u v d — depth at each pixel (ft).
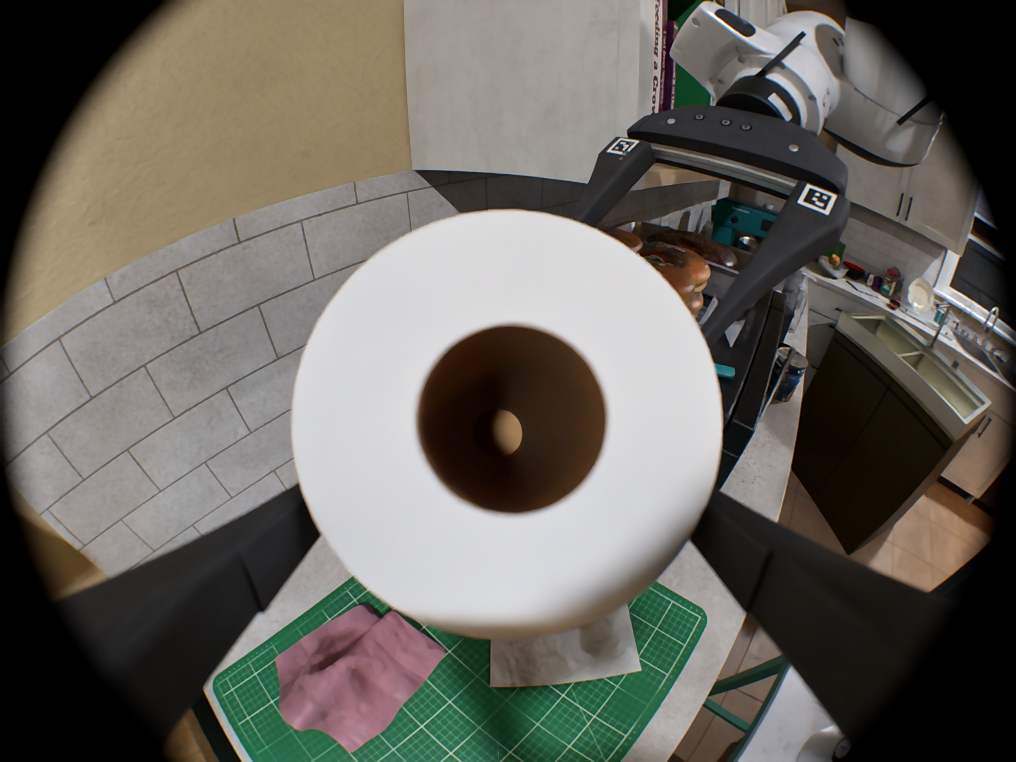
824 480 4.649
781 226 0.463
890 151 0.482
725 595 1.440
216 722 1.001
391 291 0.259
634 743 0.952
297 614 1.381
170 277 0.869
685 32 0.566
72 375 0.654
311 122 1.029
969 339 3.858
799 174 0.472
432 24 0.963
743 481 1.990
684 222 4.623
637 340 0.261
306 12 0.755
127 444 0.887
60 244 0.511
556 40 0.773
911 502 3.424
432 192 1.567
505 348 0.327
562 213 2.394
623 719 1.040
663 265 1.388
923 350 3.483
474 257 0.266
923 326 4.056
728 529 0.213
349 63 0.996
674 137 0.647
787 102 0.503
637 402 0.253
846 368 4.184
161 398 0.971
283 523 0.212
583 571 0.233
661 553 0.236
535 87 0.905
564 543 0.236
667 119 0.667
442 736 1.005
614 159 0.724
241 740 0.806
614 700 1.113
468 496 0.263
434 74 1.096
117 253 0.697
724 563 0.211
